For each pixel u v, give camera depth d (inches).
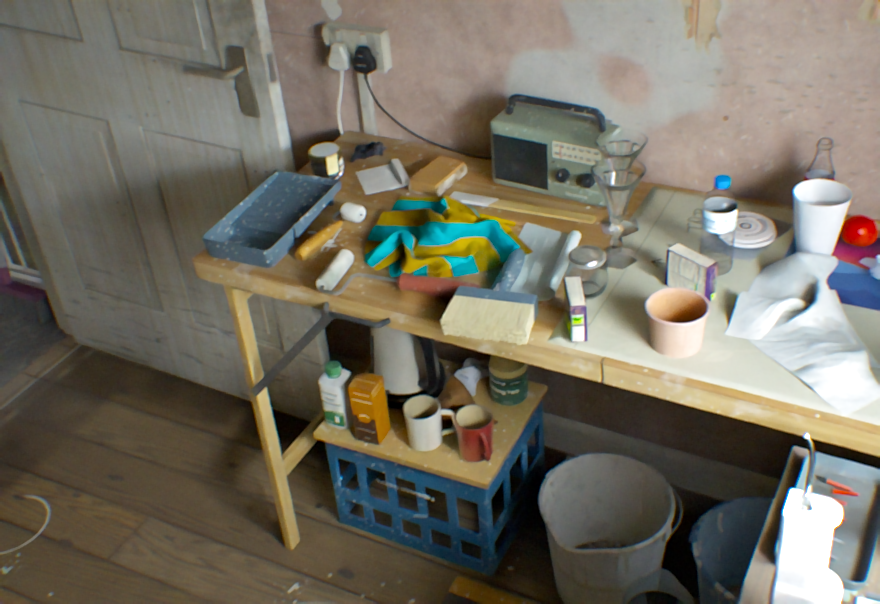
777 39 73.34
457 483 87.99
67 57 98.31
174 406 114.93
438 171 85.11
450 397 91.07
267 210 82.34
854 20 70.44
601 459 90.21
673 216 78.75
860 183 76.16
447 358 106.02
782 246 74.42
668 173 82.78
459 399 90.86
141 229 106.99
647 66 78.77
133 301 114.96
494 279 73.99
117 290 115.44
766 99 75.95
